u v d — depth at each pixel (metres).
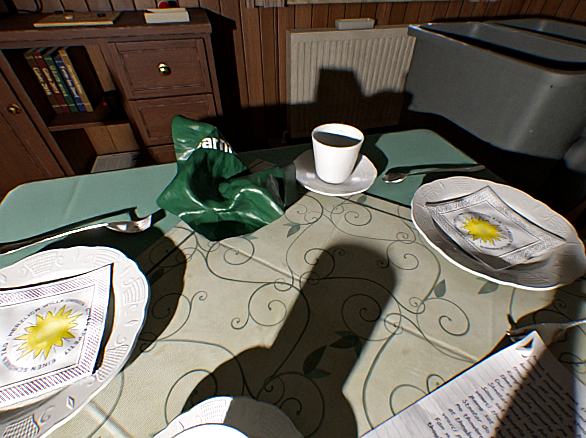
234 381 0.262
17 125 1.189
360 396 0.254
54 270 0.333
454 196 0.452
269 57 1.671
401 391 0.258
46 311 0.300
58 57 1.226
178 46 1.171
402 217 0.427
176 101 1.303
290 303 0.321
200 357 0.277
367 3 1.634
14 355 0.268
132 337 0.270
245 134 1.936
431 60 0.828
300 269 0.355
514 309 0.319
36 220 0.414
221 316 0.308
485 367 0.273
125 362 0.254
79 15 1.183
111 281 0.325
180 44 1.168
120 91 1.233
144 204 0.443
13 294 0.311
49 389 0.245
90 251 0.347
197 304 0.318
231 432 0.171
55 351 0.271
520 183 0.759
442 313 0.314
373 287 0.337
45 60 1.211
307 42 1.554
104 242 0.385
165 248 0.377
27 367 0.260
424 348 0.286
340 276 0.348
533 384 0.263
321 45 1.584
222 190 0.400
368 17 1.683
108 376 0.245
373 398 0.253
